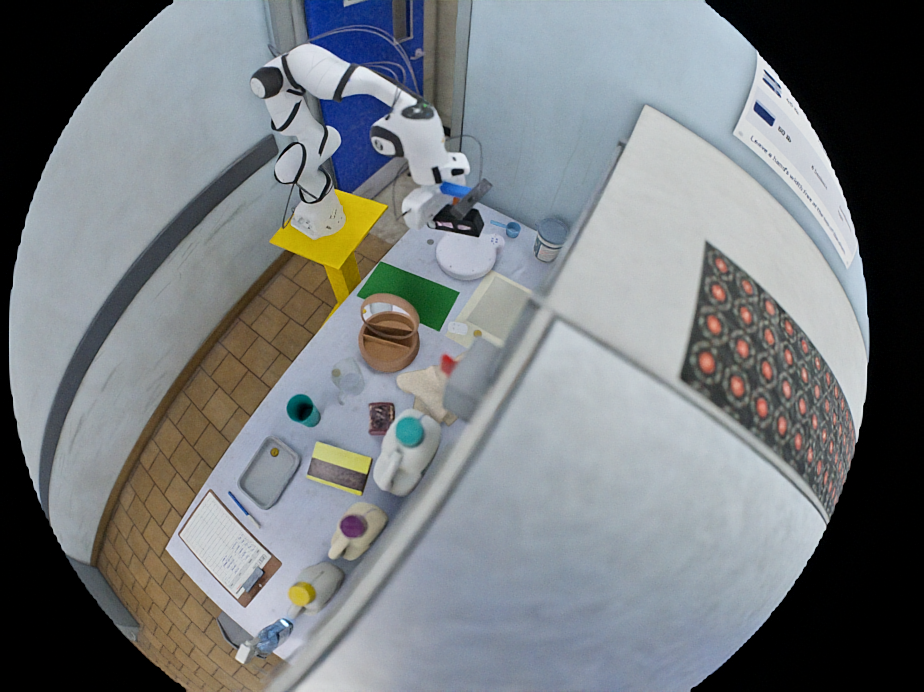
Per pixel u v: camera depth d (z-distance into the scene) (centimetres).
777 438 36.1
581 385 39.4
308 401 99.0
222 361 204.3
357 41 147.3
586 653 26.0
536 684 24.5
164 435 181.5
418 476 85.6
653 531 32.1
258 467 95.3
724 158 66.5
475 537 32.5
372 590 30.2
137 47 51.1
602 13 56.4
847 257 43.5
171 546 81.0
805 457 34.0
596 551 31.5
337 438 100.7
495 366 51.9
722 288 46.9
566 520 33.1
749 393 39.3
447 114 278.1
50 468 87.4
